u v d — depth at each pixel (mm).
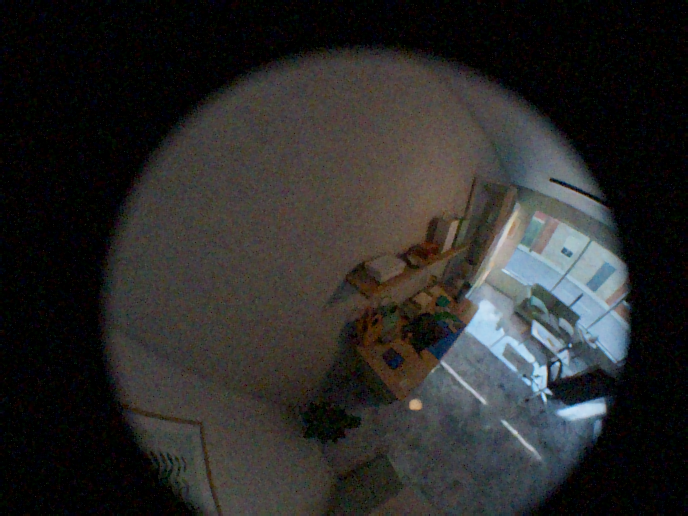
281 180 284
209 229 237
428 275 1325
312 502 429
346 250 596
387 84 168
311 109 175
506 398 1229
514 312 2150
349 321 959
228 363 512
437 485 748
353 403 1433
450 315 1164
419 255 829
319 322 777
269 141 192
